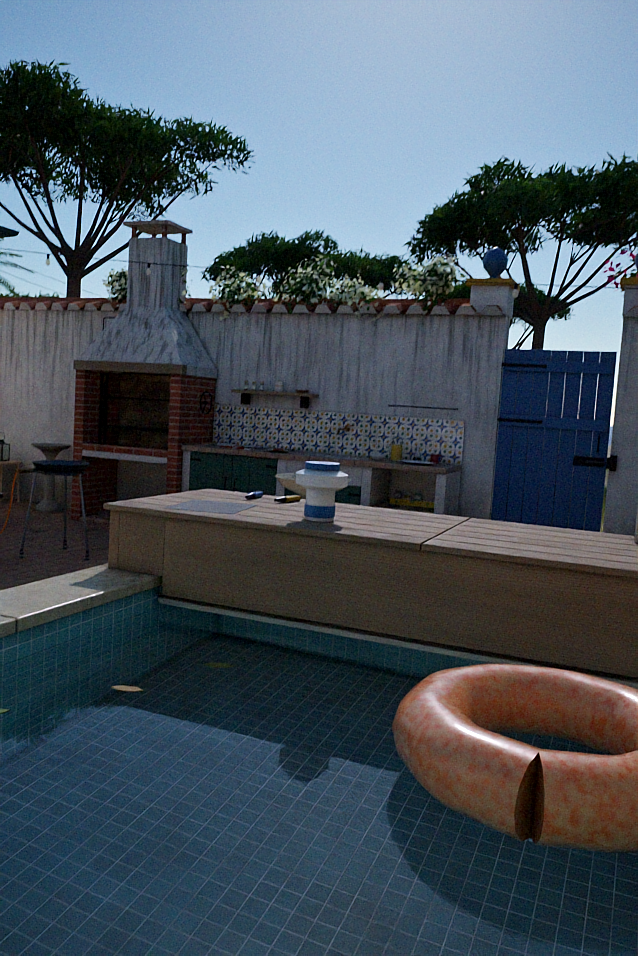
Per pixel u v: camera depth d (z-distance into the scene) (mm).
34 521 8159
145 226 8158
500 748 1320
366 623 2305
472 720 1592
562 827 1234
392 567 2263
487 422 7283
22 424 9452
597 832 1231
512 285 7080
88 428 8343
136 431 8717
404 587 2252
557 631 2093
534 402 7105
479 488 7348
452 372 7382
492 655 2206
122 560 2634
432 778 1358
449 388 7403
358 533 2322
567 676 1713
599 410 6894
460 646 2199
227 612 2517
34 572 5886
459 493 7425
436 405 7461
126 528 2620
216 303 8385
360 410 7762
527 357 7106
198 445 7978
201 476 7831
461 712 1477
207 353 8385
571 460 7011
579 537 2514
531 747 1329
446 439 7429
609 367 6820
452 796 1331
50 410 9273
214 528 2487
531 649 2122
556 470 7068
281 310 7920
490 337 7226
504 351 7258
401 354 7565
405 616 2256
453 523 2660
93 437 8432
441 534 2400
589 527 6985
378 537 2271
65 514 6780
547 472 7098
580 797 1234
